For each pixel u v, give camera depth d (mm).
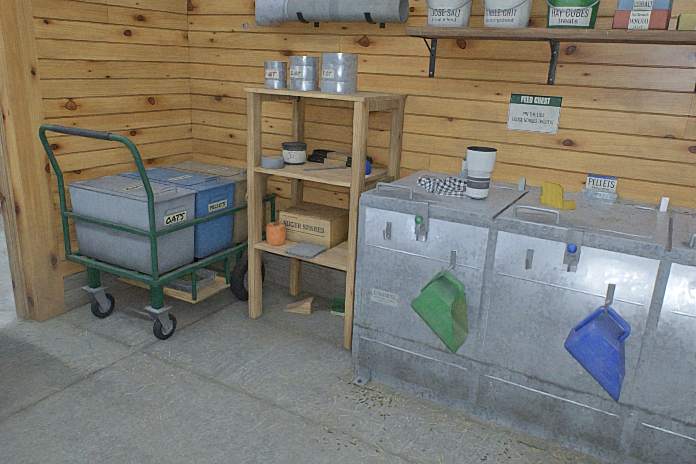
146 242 2394
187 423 2023
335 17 2533
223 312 2903
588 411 1888
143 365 2381
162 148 3160
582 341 1690
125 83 2872
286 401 2179
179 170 2949
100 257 2575
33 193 2555
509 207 2011
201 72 3185
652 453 1815
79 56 2627
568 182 2339
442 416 2131
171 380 2282
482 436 2027
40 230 2617
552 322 1878
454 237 1982
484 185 2064
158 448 1889
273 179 3109
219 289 2813
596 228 1789
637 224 1859
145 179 2232
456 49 2440
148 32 2936
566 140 2304
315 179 2460
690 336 1678
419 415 2131
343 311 2893
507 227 1870
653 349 1739
